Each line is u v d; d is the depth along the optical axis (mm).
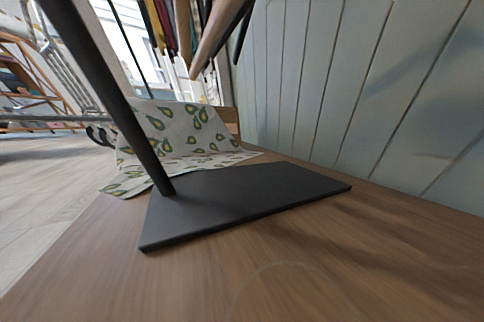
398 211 143
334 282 77
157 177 124
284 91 331
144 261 84
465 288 76
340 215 134
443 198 170
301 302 68
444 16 130
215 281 75
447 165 159
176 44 989
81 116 1102
